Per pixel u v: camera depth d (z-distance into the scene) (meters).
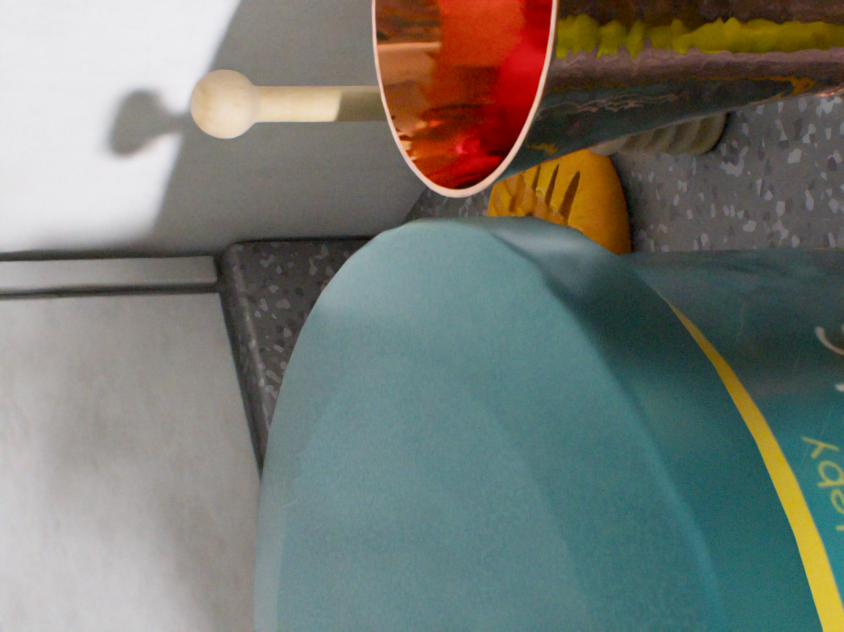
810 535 0.227
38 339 0.440
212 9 0.380
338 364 0.300
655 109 0.228
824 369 0.249
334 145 0.445
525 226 0.262
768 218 0.334
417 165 0.239
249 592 0.428
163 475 0.435
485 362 0.251
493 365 0.249
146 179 0.437
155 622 0.415
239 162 0.441
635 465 0.219
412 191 0.478
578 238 0.257
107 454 0.432
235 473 0.443
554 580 0.234
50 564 0.412
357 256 0.296
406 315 0.275
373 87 0.317
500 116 0.246
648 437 0.219
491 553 0.250
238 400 0.454
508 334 0.246
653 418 0.220
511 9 0.252
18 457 0.422
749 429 0.235
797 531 0.226
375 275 0.288
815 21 0.236
